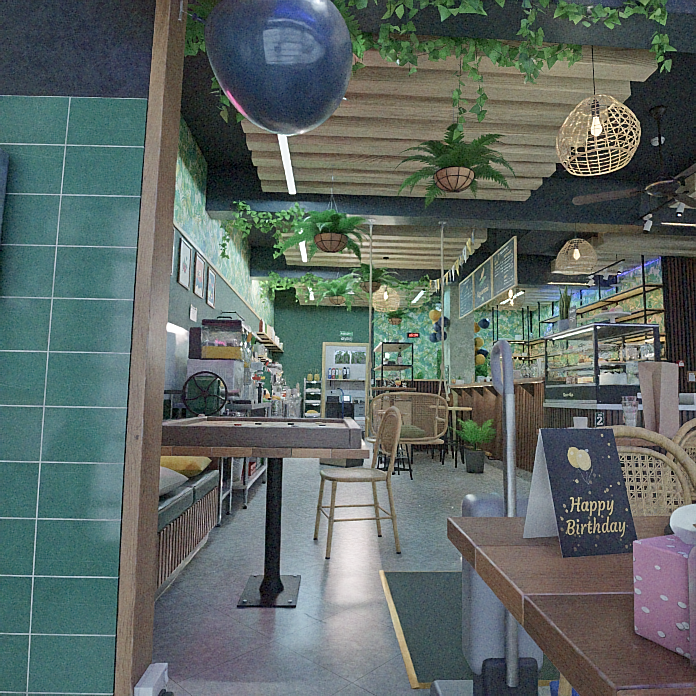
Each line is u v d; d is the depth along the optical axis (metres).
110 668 0.854
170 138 1.014
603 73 3.070
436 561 2.811
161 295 0.986
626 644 0.355
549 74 3.097
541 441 0.611
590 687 0.328
